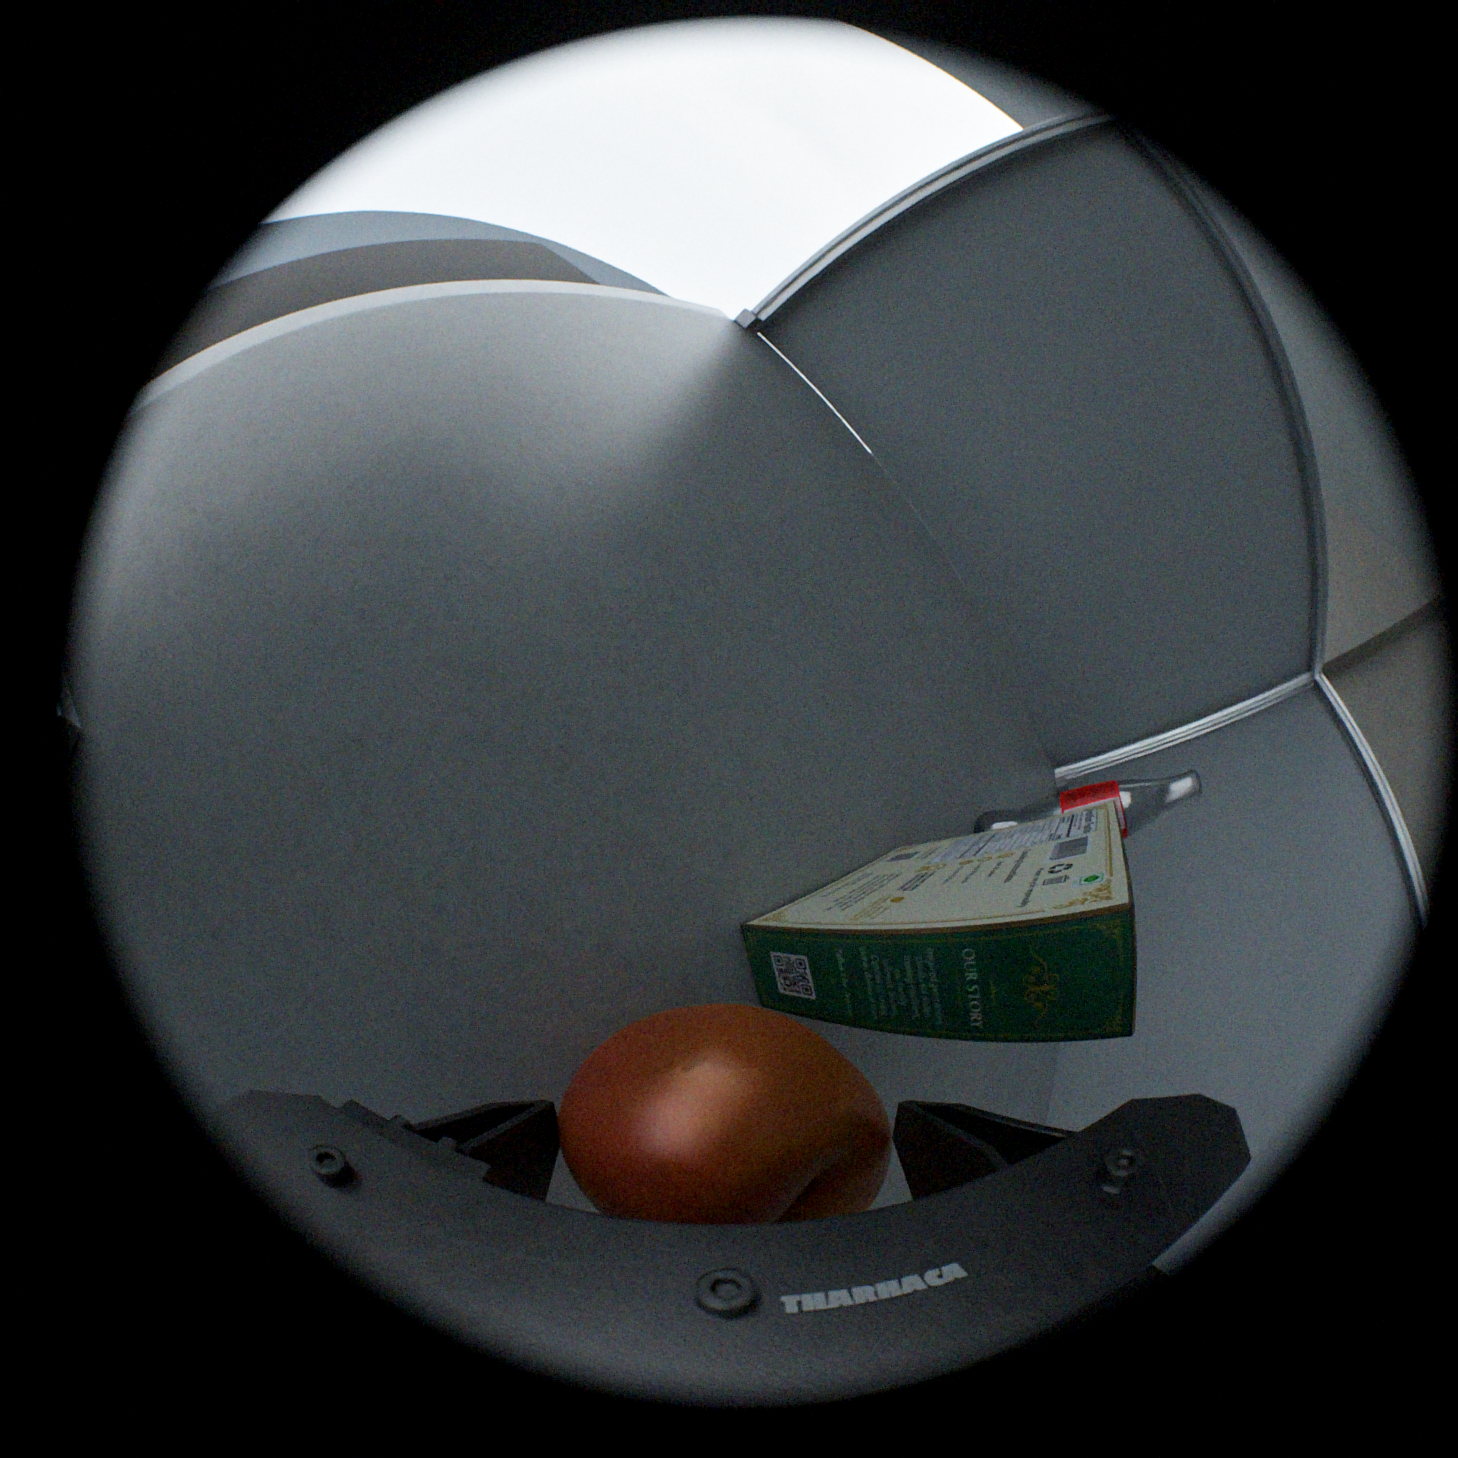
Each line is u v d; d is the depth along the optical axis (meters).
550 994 0.092
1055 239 0.198
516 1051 0.077
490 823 0.099
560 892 0.106
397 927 0.070
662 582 0.174
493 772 0.104
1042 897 0.084
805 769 0.200
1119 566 0.508
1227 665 0.484
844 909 0.134
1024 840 0.147
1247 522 0.313
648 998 0.111
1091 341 0.293
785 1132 0.050
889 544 0.424
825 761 0.213
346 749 0.074
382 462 0.092
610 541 0.161
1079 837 0.118
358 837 0.071
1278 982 0.187
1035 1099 0.328
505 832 0.101
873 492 0.468
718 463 0.240
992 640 0.693
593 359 0.190
